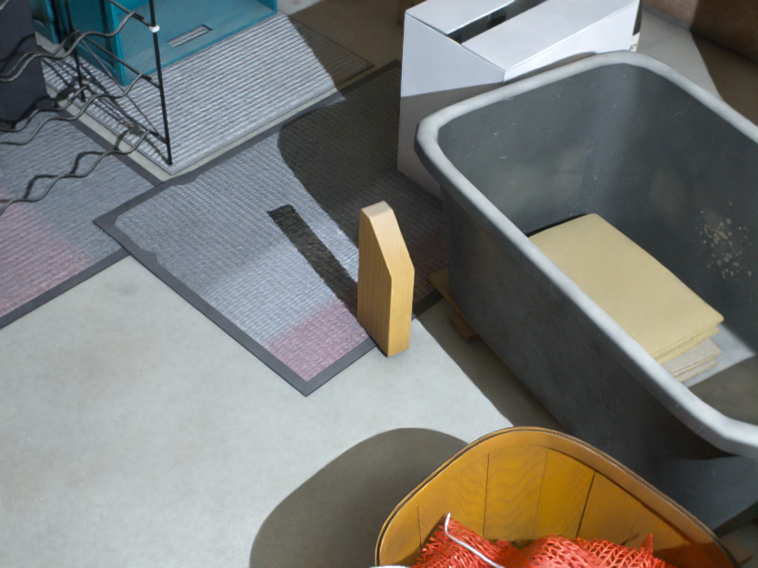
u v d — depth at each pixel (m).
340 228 1.906
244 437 1.599
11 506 1.506
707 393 1.637
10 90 2.031
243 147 2.060
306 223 1.913
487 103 1.625
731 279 1.684
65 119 1.818
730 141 1.621
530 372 1.595
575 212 1.850
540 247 1.746
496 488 1.389
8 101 2.040
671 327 1.634
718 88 2.245
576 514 1.387
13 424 1.603
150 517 1.501
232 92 2.174
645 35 2.375
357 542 1.483
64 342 1.716
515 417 1.639
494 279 1.562
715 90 2.240
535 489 1.395
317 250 1.866
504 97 1.636
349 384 1.674
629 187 1.808
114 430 1.601
